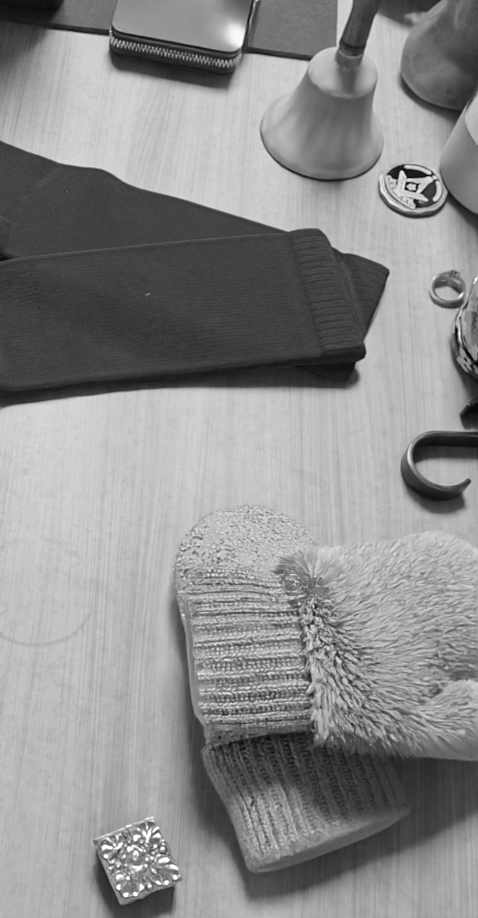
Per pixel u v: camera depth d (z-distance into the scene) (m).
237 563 0.589
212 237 0.719
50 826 0.560
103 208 0.723
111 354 0.681
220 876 0.551
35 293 0.692
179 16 0.787
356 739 0.523
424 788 0.573
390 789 0.551
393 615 0.541
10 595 0.615
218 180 0.753
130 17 0.786
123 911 0.543
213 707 0.530
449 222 0.741
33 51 0.803
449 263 0.725
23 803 0.565
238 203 0.744
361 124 0.738
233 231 0.722
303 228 0.708
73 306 0.687
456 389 0.682
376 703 0.522
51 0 0.806
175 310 0.681
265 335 0.676
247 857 0.540
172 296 0.686
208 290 0.690
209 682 0.534
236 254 0.703
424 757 0.580
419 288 0.716
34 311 0.690
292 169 0.755
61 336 0.682
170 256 0.701
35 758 0.575
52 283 0.692
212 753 0.554
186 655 0.602
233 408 0.672
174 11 0.790
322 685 0.528
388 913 0.545
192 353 0.675
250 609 0.546
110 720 0.585
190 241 0.707
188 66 0.791
